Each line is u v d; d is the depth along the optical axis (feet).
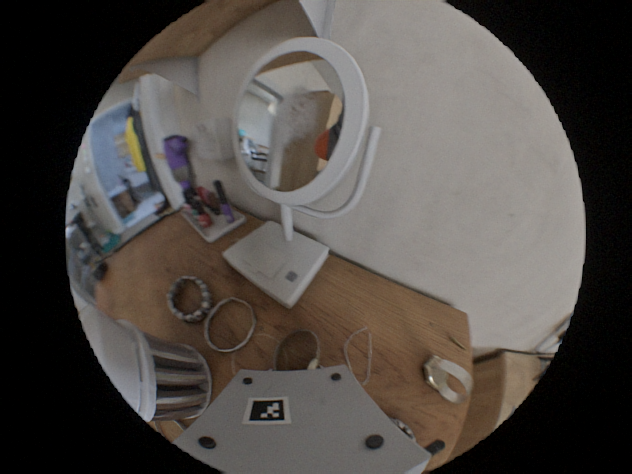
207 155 0.779
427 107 0.284
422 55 0.182
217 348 0.355
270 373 0.206
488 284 0.453
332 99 0.273
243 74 0.429
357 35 0.208
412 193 0.467
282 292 0.515
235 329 0.434
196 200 0.714
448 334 0.465
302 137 0.359
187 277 0.504
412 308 0.583
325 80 0.252
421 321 0.529
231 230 0.874
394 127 0.371
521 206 0.241
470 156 0.293
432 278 0.625
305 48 0.212
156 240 0.671
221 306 0.490
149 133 1.322
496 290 0.435
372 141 0.300
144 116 1.008
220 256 0.693
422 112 0.301
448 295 0.625
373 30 0.177
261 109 0.364
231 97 0.541
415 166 0.410
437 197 0.425
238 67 0.405
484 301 0.504
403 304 0.600
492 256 0.392
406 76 0.252
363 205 0.601
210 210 0.998
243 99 0.368
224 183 1.101
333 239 0.824
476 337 0.665
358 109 0.264
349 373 0.208
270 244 0.711
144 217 4.550
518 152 0.176
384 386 0.328
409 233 0.564
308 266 0.632
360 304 0.591
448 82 0.201
